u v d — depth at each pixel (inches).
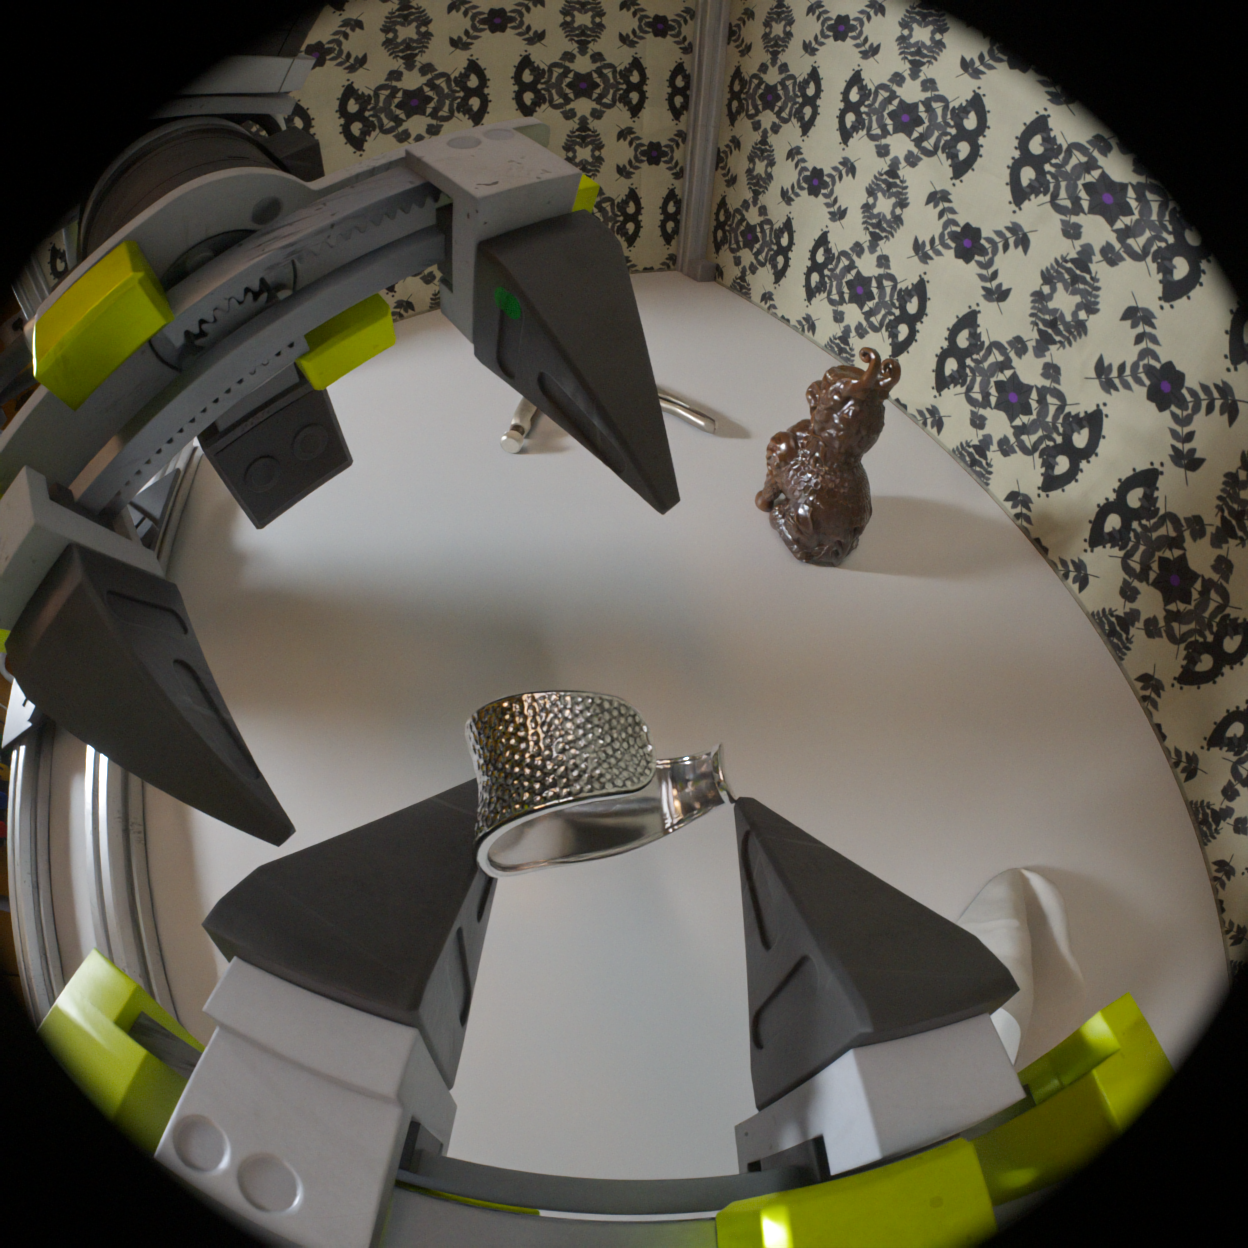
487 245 2.40
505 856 2.55
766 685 8.60
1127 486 7.20
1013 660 8.94
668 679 8.63
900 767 7.75
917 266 10.24
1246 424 3.00
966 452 12.25
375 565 9.90
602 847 3.51
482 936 2.47
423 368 14.66
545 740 2.03
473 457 11.79
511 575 9.77
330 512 10.83
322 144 8.76
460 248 2.53
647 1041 5.50
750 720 8.24
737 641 9.06
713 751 3.32
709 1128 4.63
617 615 9.31
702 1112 4.80
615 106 11.77
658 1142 4.51
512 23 6.85
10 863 3.84
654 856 7.05
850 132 8.58
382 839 2.21
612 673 8.67
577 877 6.85
